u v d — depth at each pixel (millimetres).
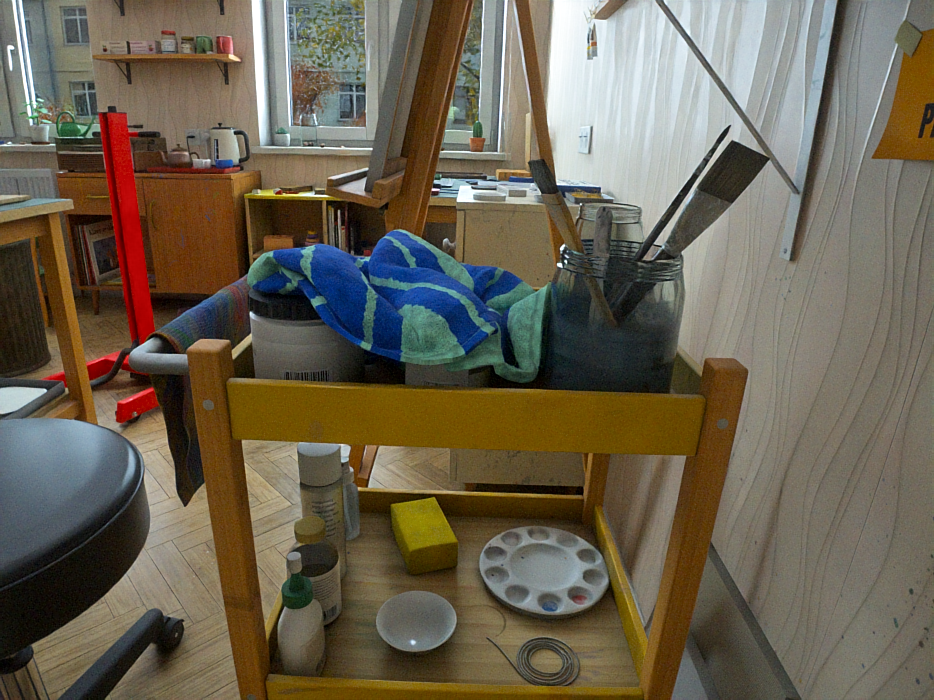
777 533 657
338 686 542
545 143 966
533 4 2861
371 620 670
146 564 1293
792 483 632
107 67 2973
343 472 776
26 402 1560
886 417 489
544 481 1561
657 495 1076
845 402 547
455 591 719
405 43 755
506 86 2995
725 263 826
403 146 1140
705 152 906
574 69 2115
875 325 508
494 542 795
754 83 746
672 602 498
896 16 480
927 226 448
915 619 440
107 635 1096
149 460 1712
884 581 479
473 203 1315
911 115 462
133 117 3060
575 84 2087
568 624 674
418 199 870
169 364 434
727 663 699
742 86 780
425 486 1647
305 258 439
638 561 1169
